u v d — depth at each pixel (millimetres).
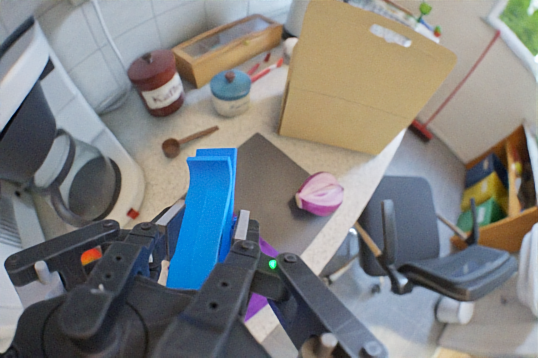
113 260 51
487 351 497
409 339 979
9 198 191
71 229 254
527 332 305
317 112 340
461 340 764
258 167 380
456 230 720
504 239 845
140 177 322
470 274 360
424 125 1584
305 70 269
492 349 472
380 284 1044
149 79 308
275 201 357
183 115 417
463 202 1429
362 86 273
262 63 496
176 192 348
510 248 817
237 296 52
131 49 366
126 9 281
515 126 984
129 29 324
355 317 54
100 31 270
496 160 1289
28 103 100
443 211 1408
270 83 479
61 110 228
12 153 94
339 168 401
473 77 1106
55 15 158
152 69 311
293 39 478
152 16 345
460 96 1316
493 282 306
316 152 410
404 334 997
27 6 90
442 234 1322
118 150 325
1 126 68
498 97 1005
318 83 284
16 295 104
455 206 1443
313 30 214
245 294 61
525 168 1006
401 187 856
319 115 346
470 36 900
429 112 1680
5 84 58
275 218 345
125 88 421
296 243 331
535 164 643
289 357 926
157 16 355
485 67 959
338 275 1045
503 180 1253
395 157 1563
